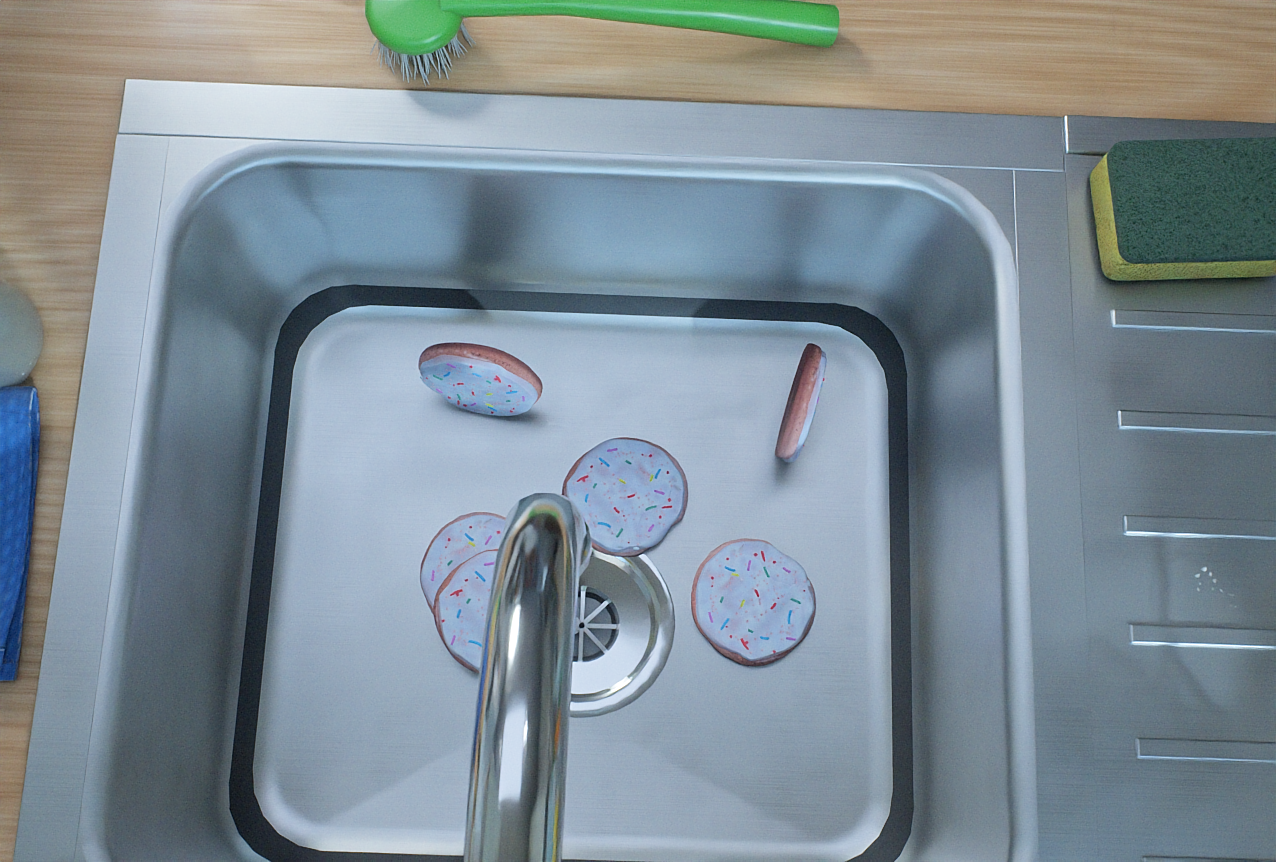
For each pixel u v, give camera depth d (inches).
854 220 27.83
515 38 27.01
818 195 26.76
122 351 25.07
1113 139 26.47
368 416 31.63
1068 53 27.18
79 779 23.16
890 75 26.98
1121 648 24.15
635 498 30.73
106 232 25.65
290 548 30.73
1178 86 27.05
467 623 29.42
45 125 26.34
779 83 26.88
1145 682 24.01
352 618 30.46
